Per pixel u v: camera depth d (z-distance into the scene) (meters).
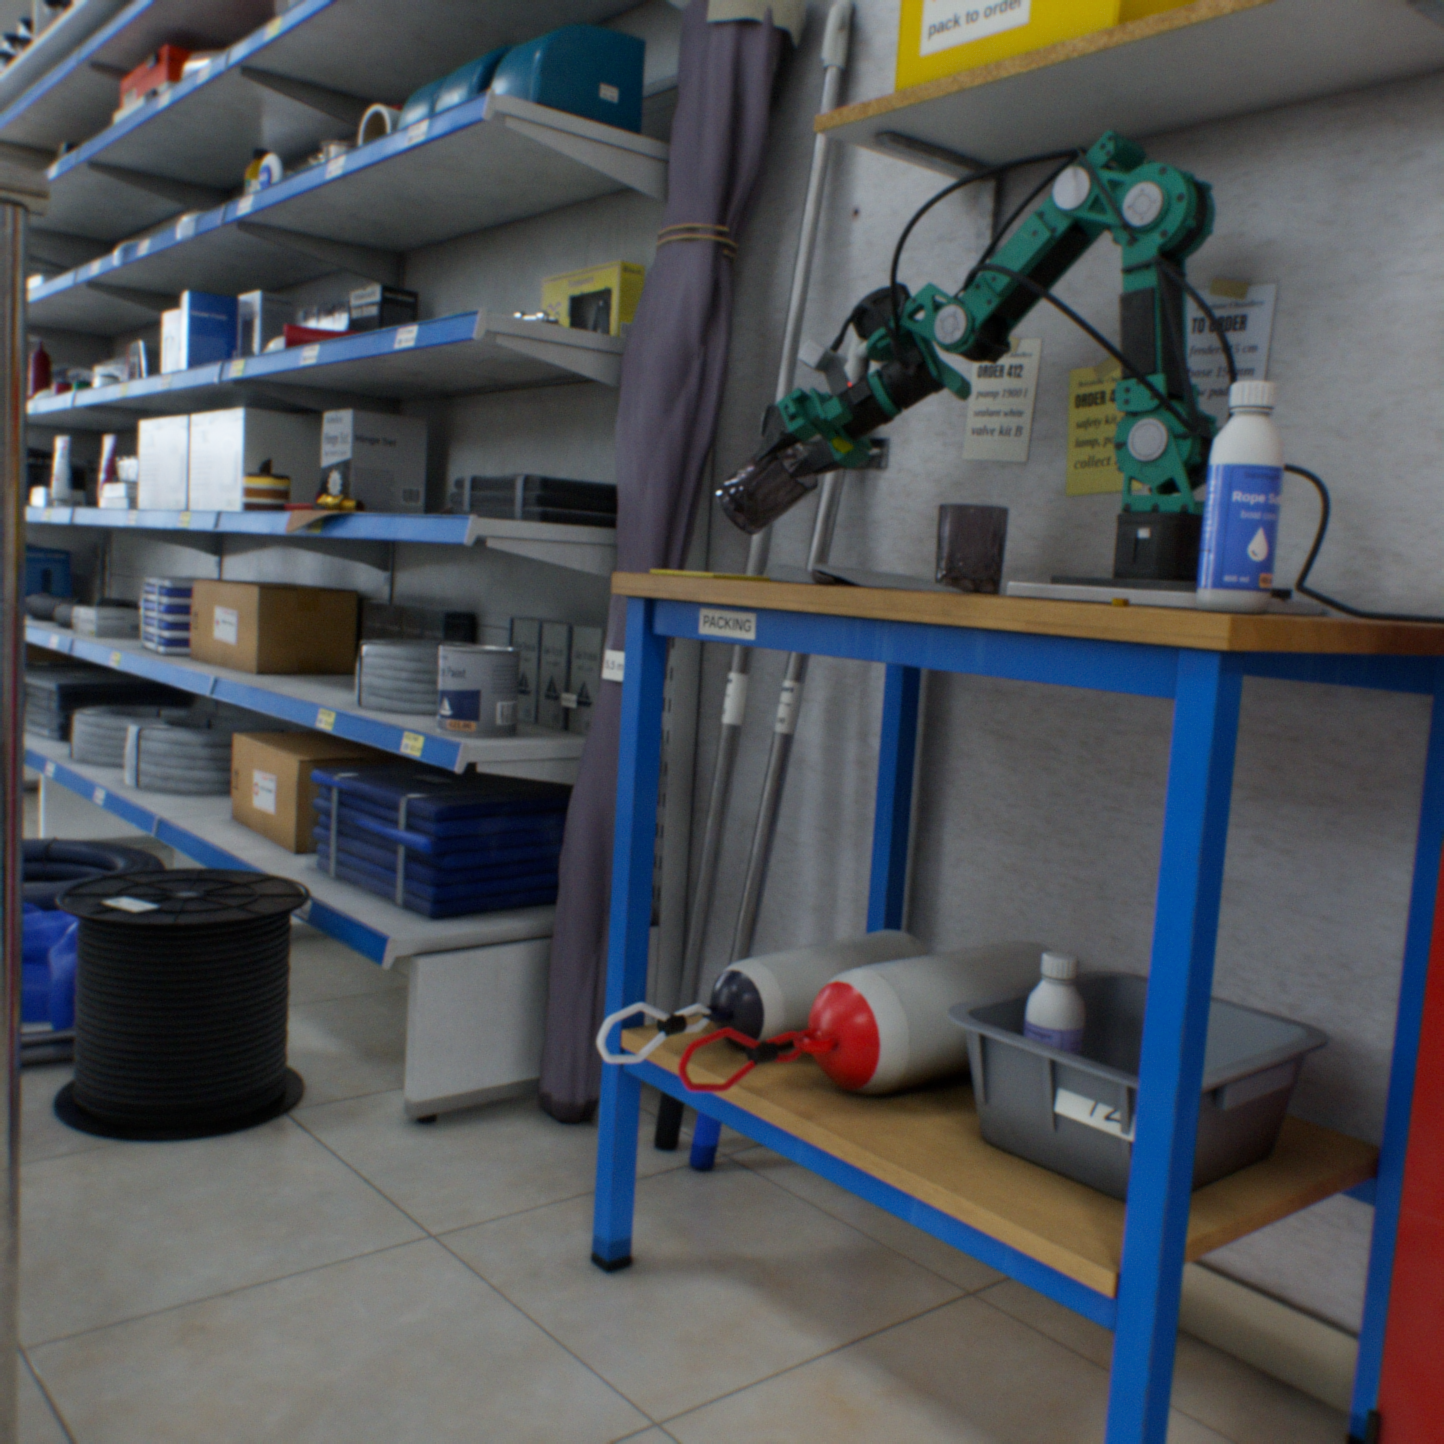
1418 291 1.373
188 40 3.195
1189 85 1.429
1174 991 1.049
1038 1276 1.158
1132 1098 1.194
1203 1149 1.241
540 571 2.513
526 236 2.527
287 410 3.322
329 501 2.569
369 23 2.394
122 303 3.734
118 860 3.200
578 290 2.270
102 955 1.920
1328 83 1.400
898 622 1.269
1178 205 1.366
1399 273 1.386
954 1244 1.227
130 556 4.292
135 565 4.257
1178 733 1.042
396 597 2.944
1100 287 1.653
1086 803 1.682
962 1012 1.337
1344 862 1.441
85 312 3.928
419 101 2.210
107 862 3.232
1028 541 1.741
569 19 2.321
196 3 2.971
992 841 1.794
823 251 2.010
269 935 1.998
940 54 1.517
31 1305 1.488
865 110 1.589
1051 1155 1.272
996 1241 1.191
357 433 2.607
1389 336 1.395
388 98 2.787
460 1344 1.465
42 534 4.390
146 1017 1.916
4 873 0.840
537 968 2.111
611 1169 1.619
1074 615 1.096
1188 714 1.036
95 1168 1.817
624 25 2.286
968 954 1.525
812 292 2.029
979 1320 1.578
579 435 2.409
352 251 2.823
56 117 3.859
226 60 2.630
